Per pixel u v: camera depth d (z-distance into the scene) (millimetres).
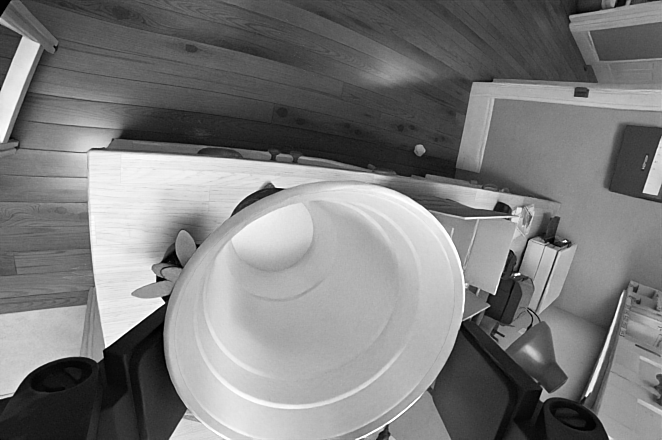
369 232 111
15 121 673
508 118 1750
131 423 50
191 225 400
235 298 127
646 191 1174
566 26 2719
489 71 2001
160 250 382
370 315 118
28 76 587
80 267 890
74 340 930
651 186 1158
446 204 608
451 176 2067
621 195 1277
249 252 168
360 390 98
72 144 778
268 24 1035
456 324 87
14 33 617
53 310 862
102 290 344
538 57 2457
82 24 696
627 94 1209
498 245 604
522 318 1360
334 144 1404
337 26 1207
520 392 55
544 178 1603
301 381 102
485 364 68
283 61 1126
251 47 1031
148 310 392
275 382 98
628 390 442
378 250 113
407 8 1393
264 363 103
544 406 52
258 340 114
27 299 804
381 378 99
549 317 1405
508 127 1756
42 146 728
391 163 1669
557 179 1542
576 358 1047
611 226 1322
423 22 1486
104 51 752
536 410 58
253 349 106
